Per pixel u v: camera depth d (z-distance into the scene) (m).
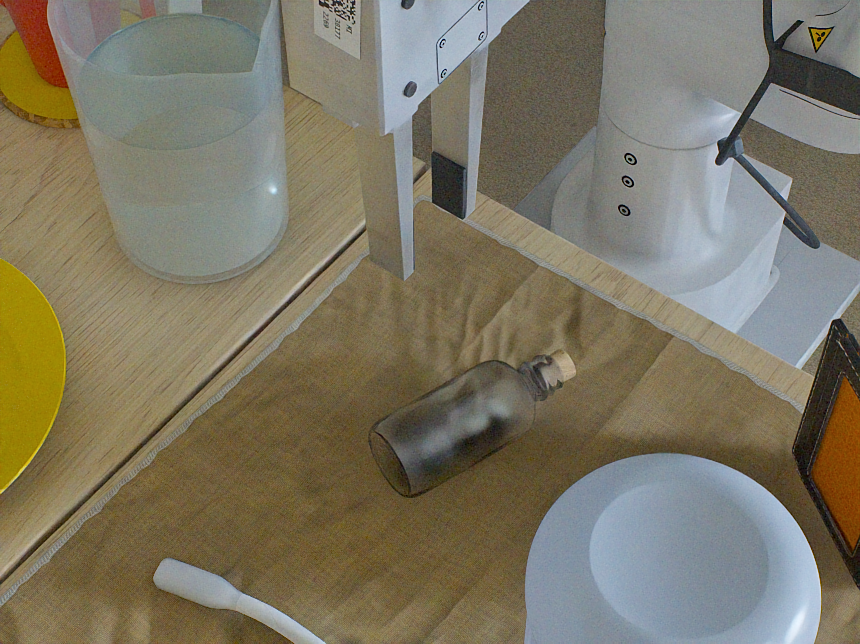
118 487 0.733
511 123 1.913
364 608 0.694
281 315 0.796
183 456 0.743
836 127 0.765
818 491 0.716
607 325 0.789
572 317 0.793
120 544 0.715
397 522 0.721
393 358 0.777
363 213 0.837
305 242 0.825
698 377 0.770
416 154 1.883
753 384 0.767
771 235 0.960
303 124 0.878
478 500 0.728
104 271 0.814
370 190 0.644
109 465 0.742
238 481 0.735
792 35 0.763
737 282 0.948
